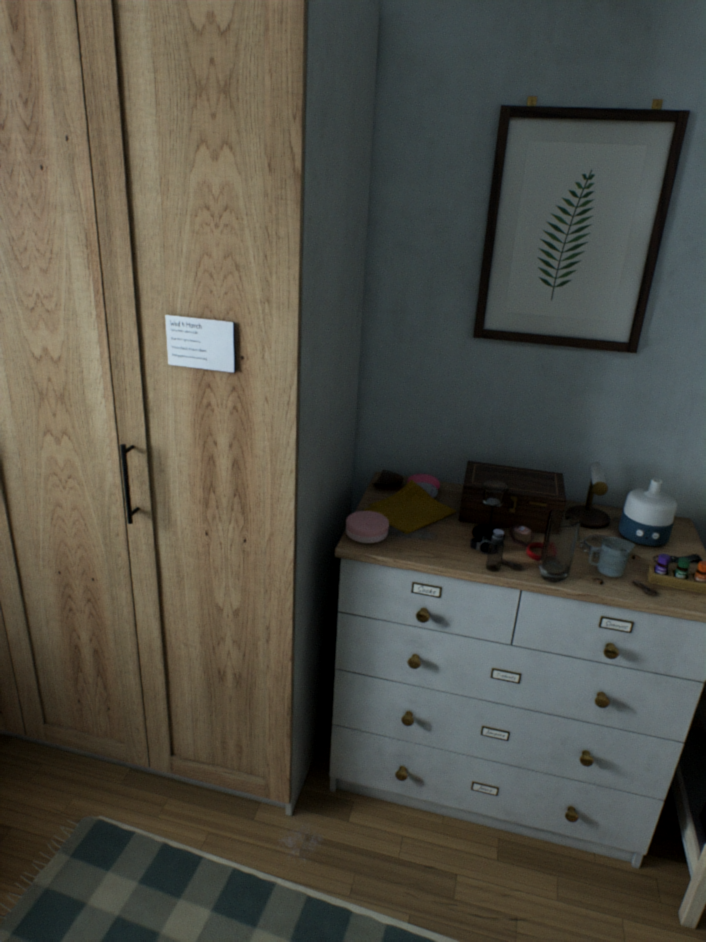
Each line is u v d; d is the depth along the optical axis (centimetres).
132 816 193.2
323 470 172.7
